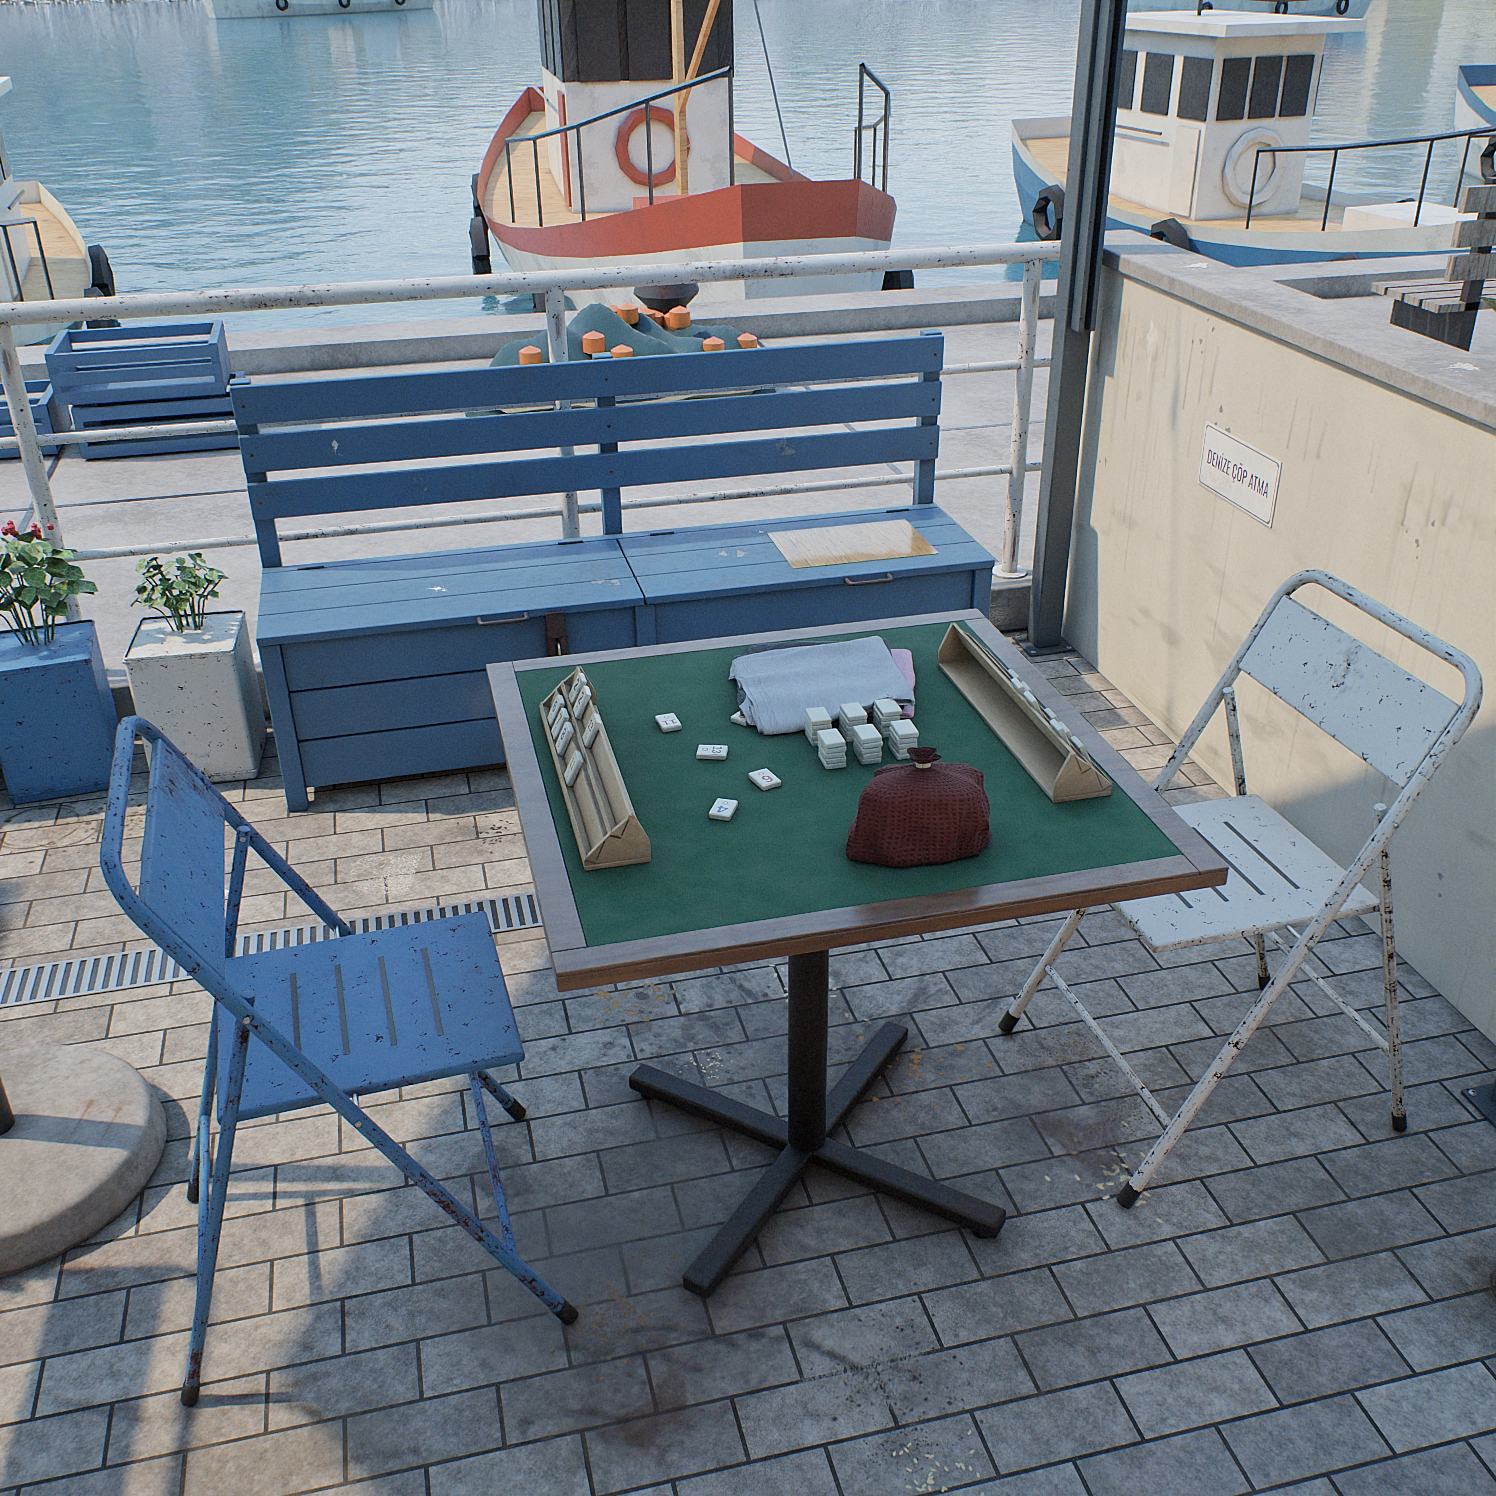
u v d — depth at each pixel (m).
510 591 3.318
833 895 1.721
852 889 1.731
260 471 3.337
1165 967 2.798
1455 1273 2.157
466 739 3.361
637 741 2.054
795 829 1.848
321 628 3.151
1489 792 2.523
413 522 3.661
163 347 5.518
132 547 3.525
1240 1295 2.126
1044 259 3.736
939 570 3.434
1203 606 3.354
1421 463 2.584
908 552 3.497
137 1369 2.035
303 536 3.606
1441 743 2.009
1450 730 2.002
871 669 2.181
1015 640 4.080
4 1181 2.233
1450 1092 2.491
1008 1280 2.154
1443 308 5.600
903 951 2.850
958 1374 2.015
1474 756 2.548
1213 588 3.302
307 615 3.212
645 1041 2.626
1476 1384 1.993
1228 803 2.447
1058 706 2.131
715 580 3.362
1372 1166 2.344
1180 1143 2.393
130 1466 1.906
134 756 3.561
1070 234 3.524
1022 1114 2.455
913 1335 2.071
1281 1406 1.966
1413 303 5.719
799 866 1.775
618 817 1.779
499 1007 1.996
